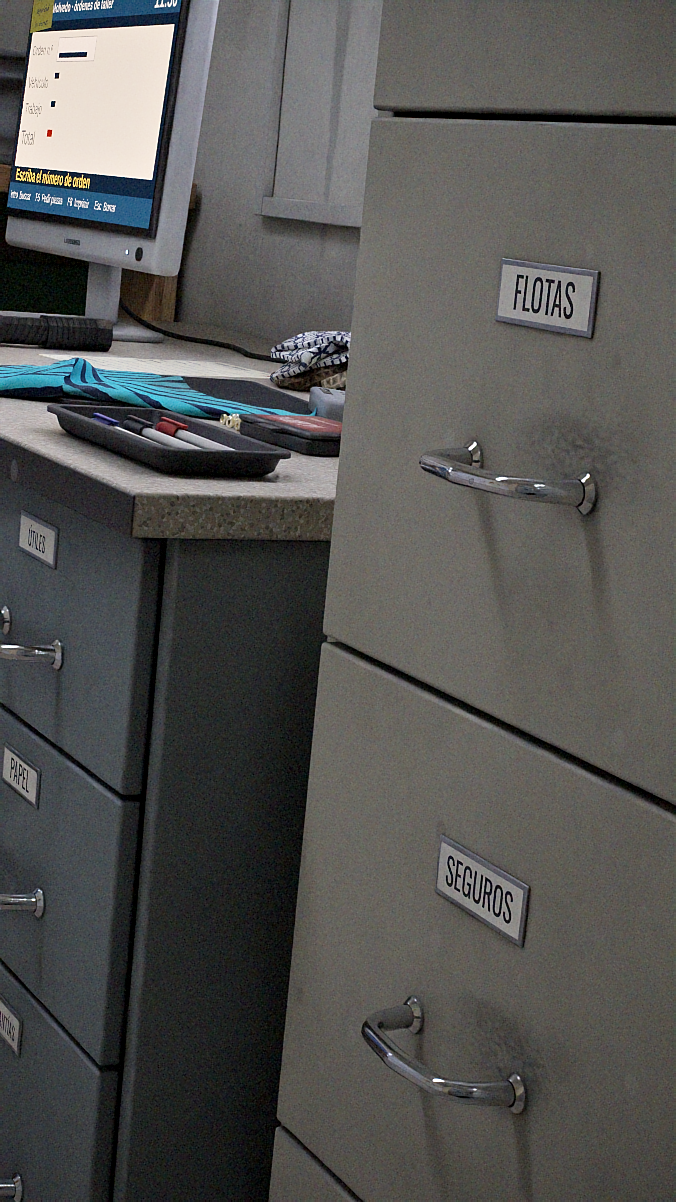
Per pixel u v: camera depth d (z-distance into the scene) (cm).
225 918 144.3
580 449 109.5
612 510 107.0
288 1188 138.1
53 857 152.5
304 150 273.5
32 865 156.2
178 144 235.0
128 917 143.4
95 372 192.2
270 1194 140.4
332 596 133.2
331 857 133.1
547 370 112.2
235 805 143.0
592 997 108.3
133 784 141.7
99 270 259.6
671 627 102.7
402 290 125.7
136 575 139.4
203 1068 145.8
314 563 142.0
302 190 274.0
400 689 125.6
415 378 124.3
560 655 111.0
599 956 107.8
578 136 109.8
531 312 113.2
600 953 107.7
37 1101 155.1
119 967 143.9
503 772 115.8
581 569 109.4
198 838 142.3
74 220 256.9
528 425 113.8
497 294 116.5
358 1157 129.9
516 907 114.2
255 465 145.5
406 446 125.2
